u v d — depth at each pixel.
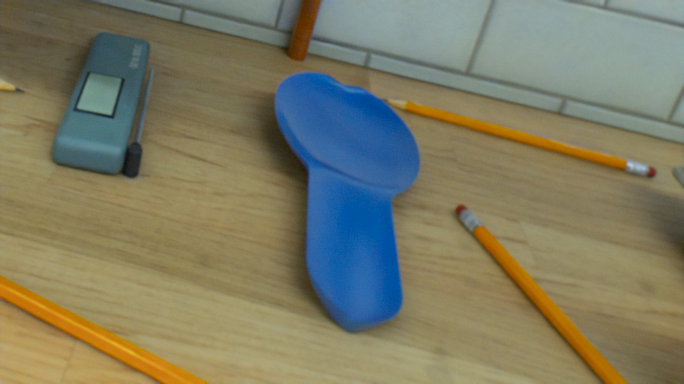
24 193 0.385
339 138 0.482
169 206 0.396
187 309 0.331
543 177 0.496
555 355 0.346
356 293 0.352
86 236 0.363
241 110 0.506
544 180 0.492
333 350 0.324
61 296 0.325
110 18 0.609
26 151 0.419
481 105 0.582
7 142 0.424
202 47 0.589
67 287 0.330
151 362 0.292
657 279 0.414
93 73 0.474
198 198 0.407
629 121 0.585
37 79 0.496
